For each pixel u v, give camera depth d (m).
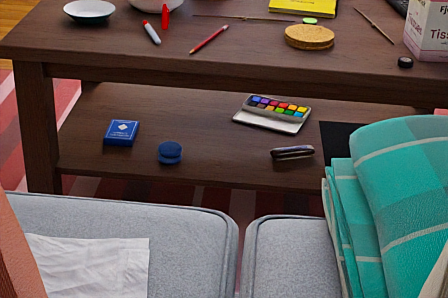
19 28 1.341
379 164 0.797
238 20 1.447
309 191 1.427
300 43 1.320
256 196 1.635
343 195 0.801
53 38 1.305
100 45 1.287
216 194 1.633
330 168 0.883
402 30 1.450
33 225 0.798
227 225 0.858
